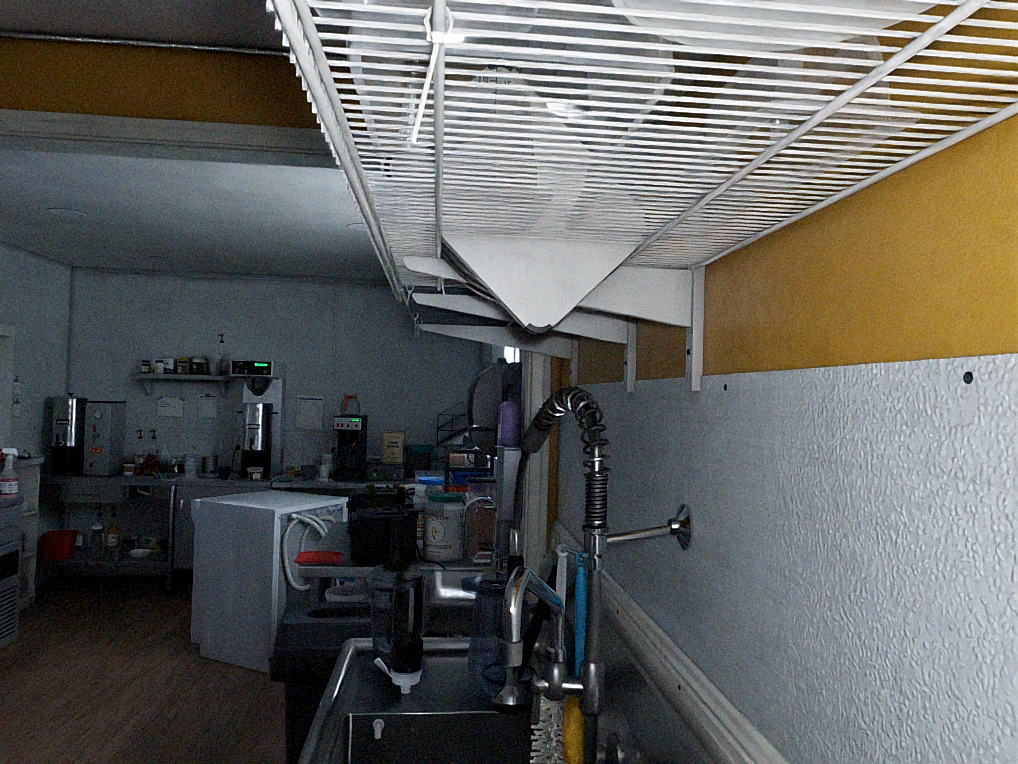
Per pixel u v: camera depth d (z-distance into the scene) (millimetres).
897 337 575
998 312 471
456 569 2774
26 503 5057
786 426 747
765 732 773
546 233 869
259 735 3305
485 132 523
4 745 3149
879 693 579
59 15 1930
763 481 795
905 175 571
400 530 1836
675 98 455
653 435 1207
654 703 1035
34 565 5138
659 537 1158
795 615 716
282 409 6003
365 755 1576
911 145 523
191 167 3226
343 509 4553
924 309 543
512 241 865
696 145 539
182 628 4746
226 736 3287
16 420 5301
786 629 734
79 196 3775
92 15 1925
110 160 3158
